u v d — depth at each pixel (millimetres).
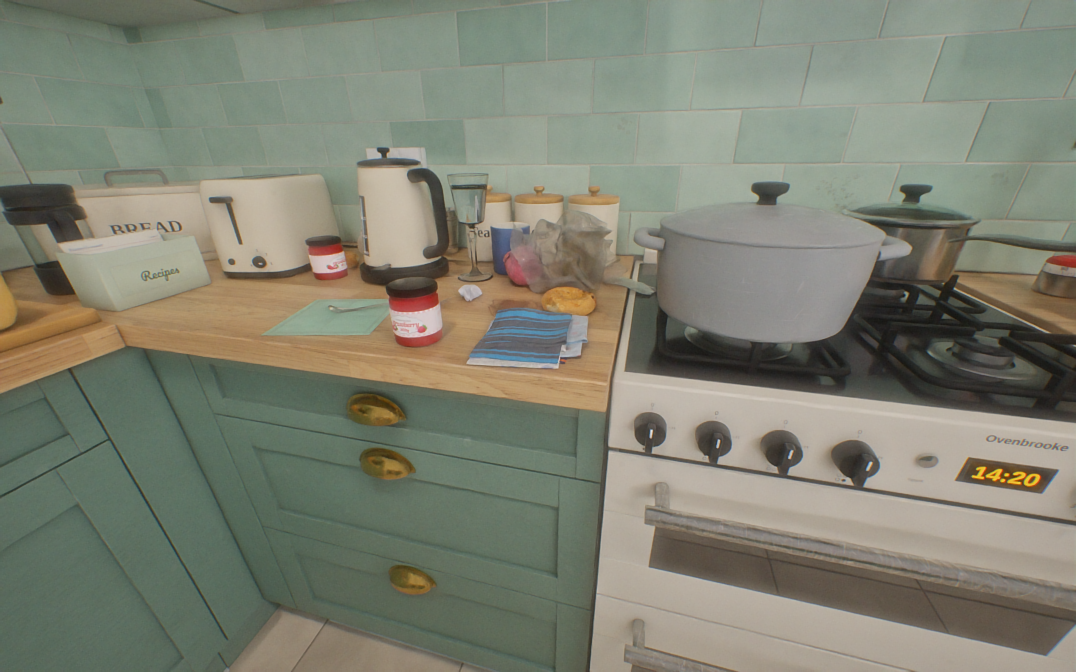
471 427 596
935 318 587
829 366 499
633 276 865
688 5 765
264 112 1075
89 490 652
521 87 895
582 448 550
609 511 559
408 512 722
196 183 989
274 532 857
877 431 422
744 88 795
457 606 810
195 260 783
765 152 830
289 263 843
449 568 748
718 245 437
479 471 620
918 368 461
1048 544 420
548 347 509
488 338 535
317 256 805
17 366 534
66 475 623
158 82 1118
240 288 788
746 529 446
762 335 455
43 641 623
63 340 576
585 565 648
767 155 831
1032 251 787
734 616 582
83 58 1011
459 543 721
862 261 419
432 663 1012
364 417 597
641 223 950
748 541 443
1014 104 709
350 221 1147
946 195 785
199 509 827
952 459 415
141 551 733
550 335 528
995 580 392
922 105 740
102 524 673
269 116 1076
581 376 466
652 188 912
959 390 446
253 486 802
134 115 1121
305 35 966
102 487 668
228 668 1007
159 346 628
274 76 1027
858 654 552
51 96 965
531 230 888
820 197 839
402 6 887
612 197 848
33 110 940
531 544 672
